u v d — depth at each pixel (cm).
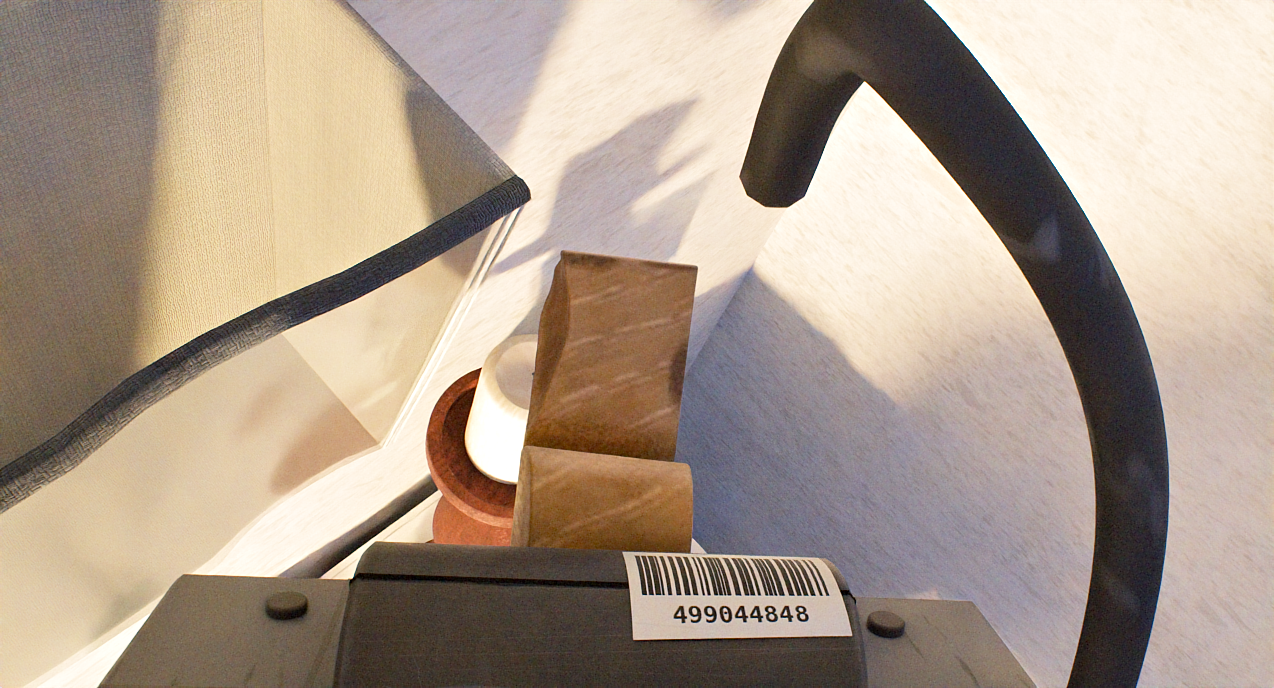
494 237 22.5
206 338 17.7
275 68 25.7
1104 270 7.3
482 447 42.5
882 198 77.5
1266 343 62.7
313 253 30.5
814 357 92.5
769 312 93.6
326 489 56.3
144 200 27.3
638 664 13.7
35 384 29.5
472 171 21.8
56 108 23.1
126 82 23.6
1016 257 7.2
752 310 95.1
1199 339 65.6
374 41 21.9
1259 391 64.7
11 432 30.0
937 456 88.2
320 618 16.5
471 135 21.4
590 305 21.0
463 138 21.3
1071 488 79.6
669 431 21.4
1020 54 63.9
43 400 30.3
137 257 28.9
